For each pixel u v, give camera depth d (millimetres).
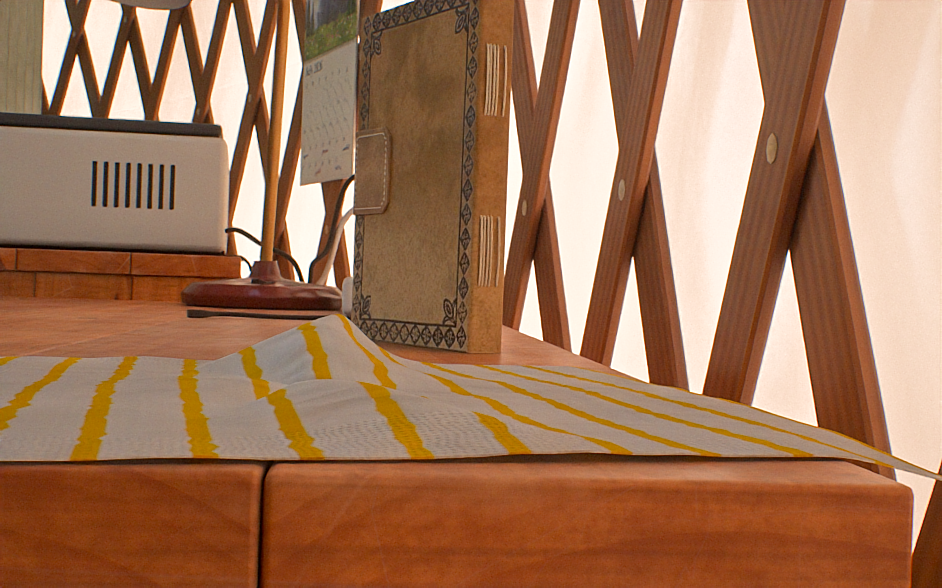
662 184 968
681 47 932
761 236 652
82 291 1407
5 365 421
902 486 241
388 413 277
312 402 294
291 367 391
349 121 1973
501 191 616
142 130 1443
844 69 645
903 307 568
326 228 2085
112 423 278
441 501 232
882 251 591
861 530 239
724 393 705
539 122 1192
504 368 492
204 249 1449
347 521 231
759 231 656
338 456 244
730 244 815
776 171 634
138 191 1433
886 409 583
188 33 2832
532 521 233
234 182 2555
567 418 326
